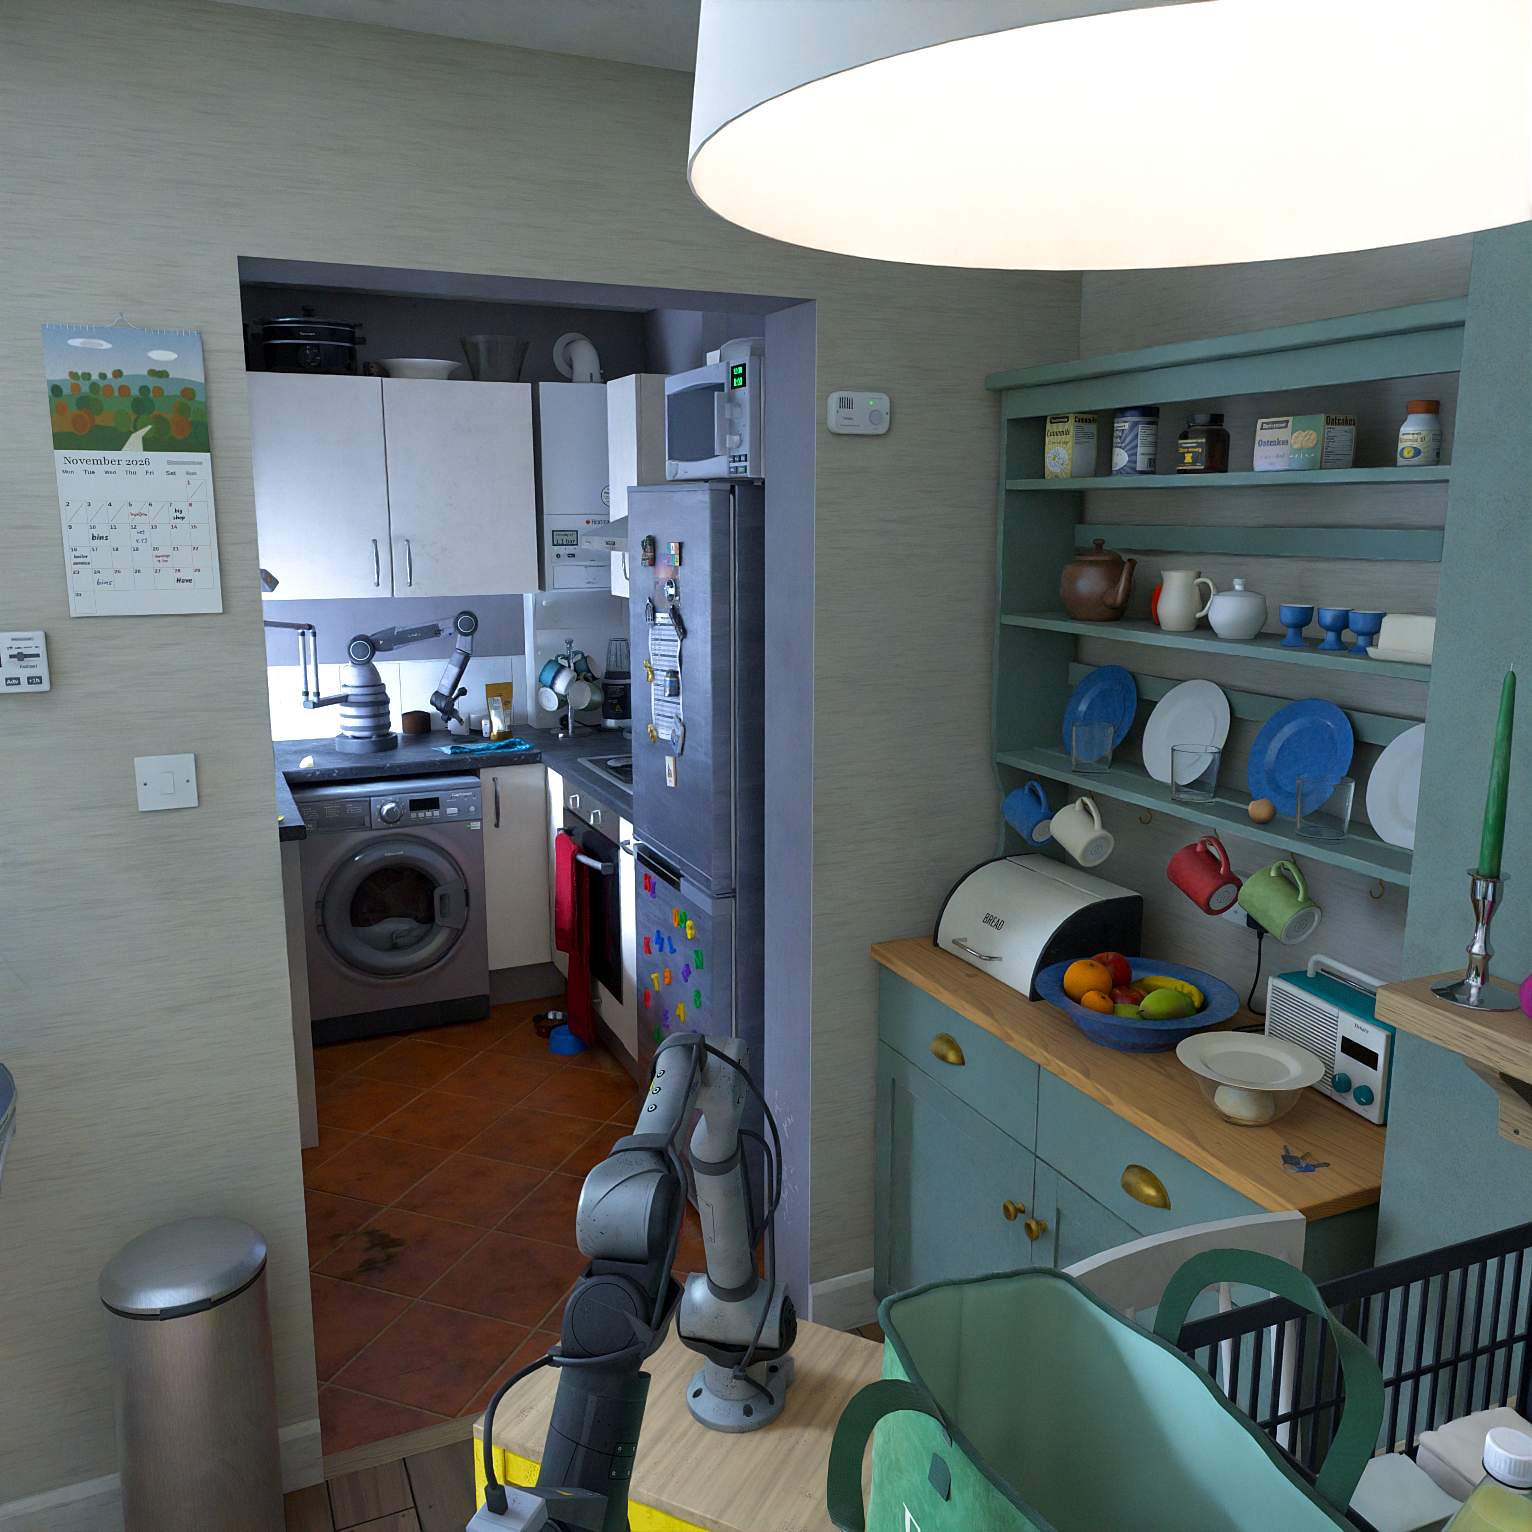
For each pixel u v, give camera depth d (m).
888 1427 1.029
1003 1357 1.123
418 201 2.063
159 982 2.102
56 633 1.957
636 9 1.929
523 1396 1.400
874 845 2.618
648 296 2.343
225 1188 2.202
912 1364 0.988
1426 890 1.567
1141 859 2.562
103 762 2.014
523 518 4.539
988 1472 0.883
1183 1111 1.900
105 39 1.857
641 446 4.189
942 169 0.662
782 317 2.503
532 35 2.036
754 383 2.669
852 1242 2.765
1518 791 1.449
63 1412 2.156
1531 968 1.451
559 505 4.603
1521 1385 1.388
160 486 1.973
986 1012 2.271
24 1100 2.050
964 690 2.644
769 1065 2.843
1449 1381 1.342
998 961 2.413
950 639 2.609
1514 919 1.465
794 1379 1.427
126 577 1.975
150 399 1.948
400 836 4.214
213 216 1.949
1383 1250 1.667
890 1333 1.015
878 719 2.572
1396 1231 1.646
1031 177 0.674
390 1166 3.467
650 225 2.220
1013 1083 2.218
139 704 2.020
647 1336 0.916
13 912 1.998
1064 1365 1.132
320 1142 3.599
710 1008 2.966
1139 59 0.658
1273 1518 0.907
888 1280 2.700
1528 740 1.434
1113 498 2.557
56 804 1.997
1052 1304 1.126
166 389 1.954
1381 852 1.870
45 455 1.913
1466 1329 1.564
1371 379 1.752
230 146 1.943
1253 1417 1.233
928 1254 2.550
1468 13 0.580
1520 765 1.445
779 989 2.762
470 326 4.663
